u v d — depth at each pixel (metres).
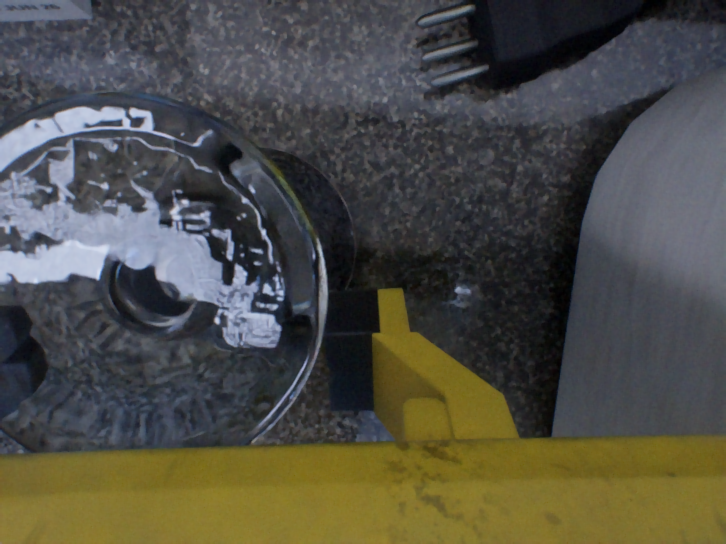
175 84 0.170
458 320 0.183
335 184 0.176
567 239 0.180
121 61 0.168
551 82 0.172
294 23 0.168
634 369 0.129
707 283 0.106
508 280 0.182
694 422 0.107
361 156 0.174
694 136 0.122
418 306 0.182
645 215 0.130
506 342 0.185
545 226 0.179
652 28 0.171
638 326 0.129
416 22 0.159
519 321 0.184
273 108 0.172
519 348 0.185
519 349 0.185
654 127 0.143
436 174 0.176
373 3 0.168
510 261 0.181
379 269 0.180
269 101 0.171
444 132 0.174
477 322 0.184
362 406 0.090
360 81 0.171
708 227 0.107
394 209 0.177
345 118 0.173
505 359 0.186
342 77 0.171
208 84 0.170
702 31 0.171
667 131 0.135
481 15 0.154
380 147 0.174
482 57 0.163
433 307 0.182
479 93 0.172
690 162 0.118
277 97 0.171
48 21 0.166
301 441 0.188
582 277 0.161
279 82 0.170
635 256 0.133
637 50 0.172
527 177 0.177
